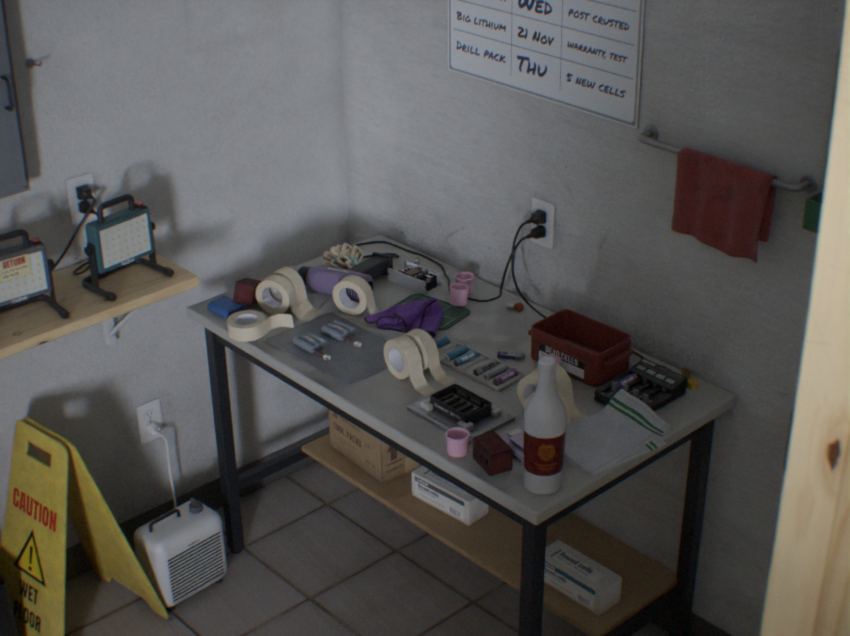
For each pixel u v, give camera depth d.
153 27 3.150
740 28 2.593
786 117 2.582
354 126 3.640
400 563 3.616
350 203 3.772
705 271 2.873
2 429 3.252
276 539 3.718
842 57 0.473
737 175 2.646
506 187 3.263
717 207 2.715
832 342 0.519
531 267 3.291
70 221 3.183
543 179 3.157
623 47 2.830
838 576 0.555
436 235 3.529
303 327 3.210
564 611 3.055
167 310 3.479
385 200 3.645
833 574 0.557
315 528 3.762
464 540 3.302
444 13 3.221
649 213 2.940
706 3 2.634
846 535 0.545
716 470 3.042
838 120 0.483
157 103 3.235
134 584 3.404
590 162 3.023
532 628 2.725
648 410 2.805
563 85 3.000
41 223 3.129
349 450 3.610
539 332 3.008
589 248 3.118
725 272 2.831
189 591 3.452
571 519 3.372
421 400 2.890
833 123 0.486
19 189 2.977
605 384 2.907
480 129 3.264
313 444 3.699
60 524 3.082
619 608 3.060
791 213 2.650
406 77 3.408
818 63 2.485
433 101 3.360
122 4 3.071
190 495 3.756
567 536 3.309
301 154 3.605
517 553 3.252
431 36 3.284
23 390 3.256
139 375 3.489
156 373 3.526
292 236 3.686
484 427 2.790
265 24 3.371
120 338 3.406
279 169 3.571
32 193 3.085
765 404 2.866
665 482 3.182
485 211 3.351
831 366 0.523
